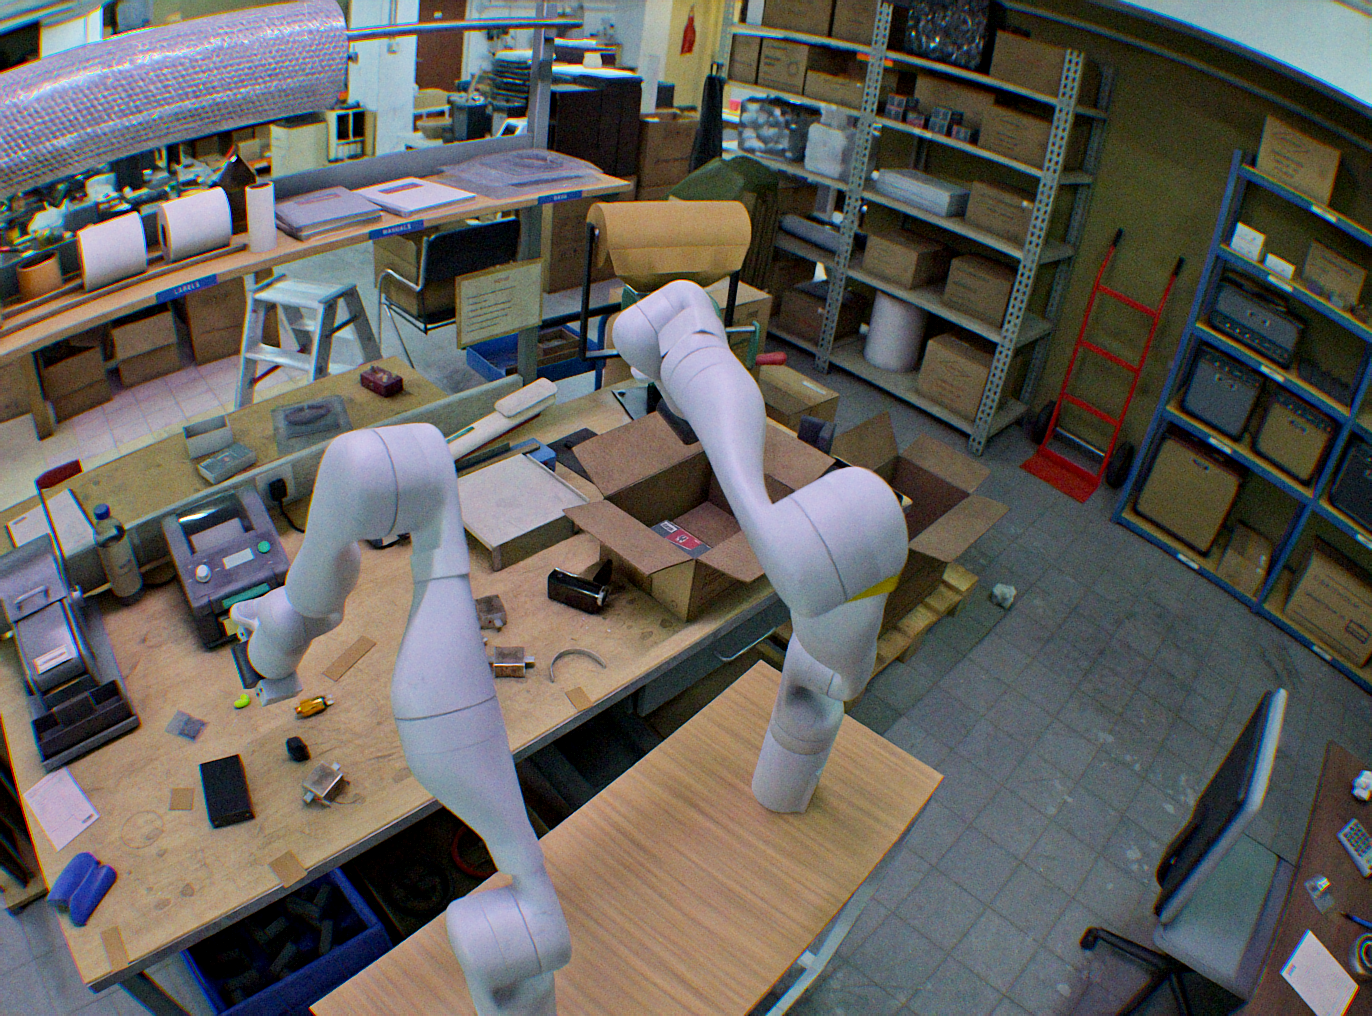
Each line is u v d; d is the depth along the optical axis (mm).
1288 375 2656
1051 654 2806
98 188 4005
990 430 3872
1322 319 2776
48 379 3185
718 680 2172
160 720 1145
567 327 2511
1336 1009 933
